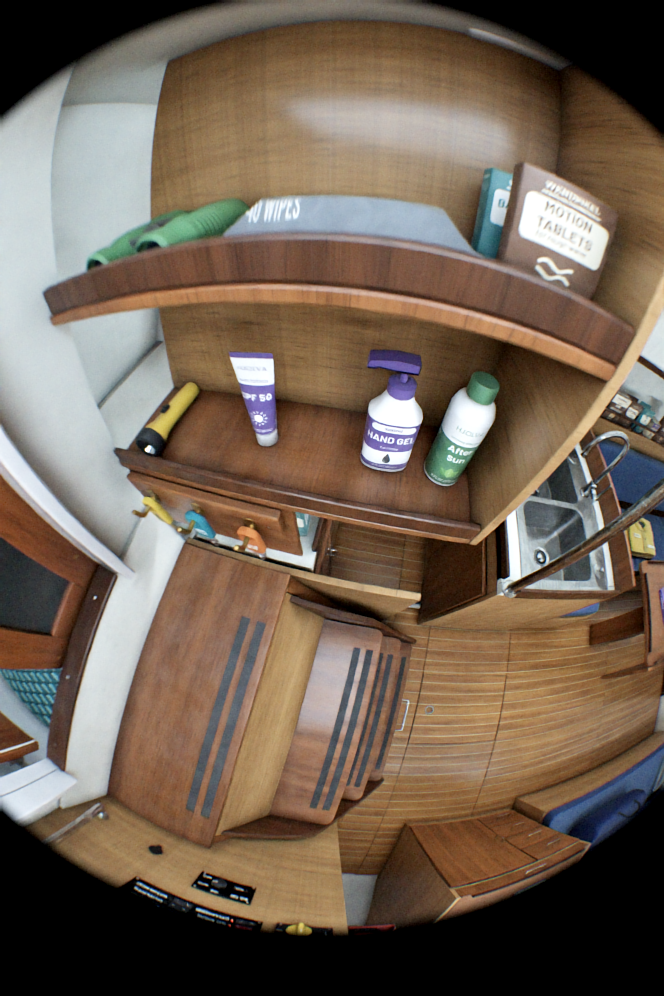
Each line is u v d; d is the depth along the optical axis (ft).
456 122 0.389
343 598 2.680
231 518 1.389
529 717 3.157
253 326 1.284
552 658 3.840
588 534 2.559
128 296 0.549
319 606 2.363
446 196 0.643
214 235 0.654
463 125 0.390
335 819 1.373
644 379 3.338
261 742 1.622
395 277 0.427
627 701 2.420
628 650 3.316
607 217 0.233
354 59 0.233
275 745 1.740
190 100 0.369
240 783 1.275
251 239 0.415
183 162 0.628
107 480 1.339
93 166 0.592
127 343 2.013
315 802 1.450
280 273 0.465
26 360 0.599
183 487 1.350
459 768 2.778
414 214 0.469
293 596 2.311
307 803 1.441
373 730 2.489
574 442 0.576
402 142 0.516
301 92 0.385
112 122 0.406
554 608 2.641
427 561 5.046
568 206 0.273
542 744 2.649
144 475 1.391
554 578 2.775
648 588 2.325
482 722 3.328
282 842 0.955
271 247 0.423
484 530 1.030
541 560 2.936
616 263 0.308
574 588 2.192
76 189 0.626
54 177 0.430
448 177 0.581
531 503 2.933
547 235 0.353
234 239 0.419
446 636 4.488
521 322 0.415
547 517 3.044
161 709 1.485
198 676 1.708
